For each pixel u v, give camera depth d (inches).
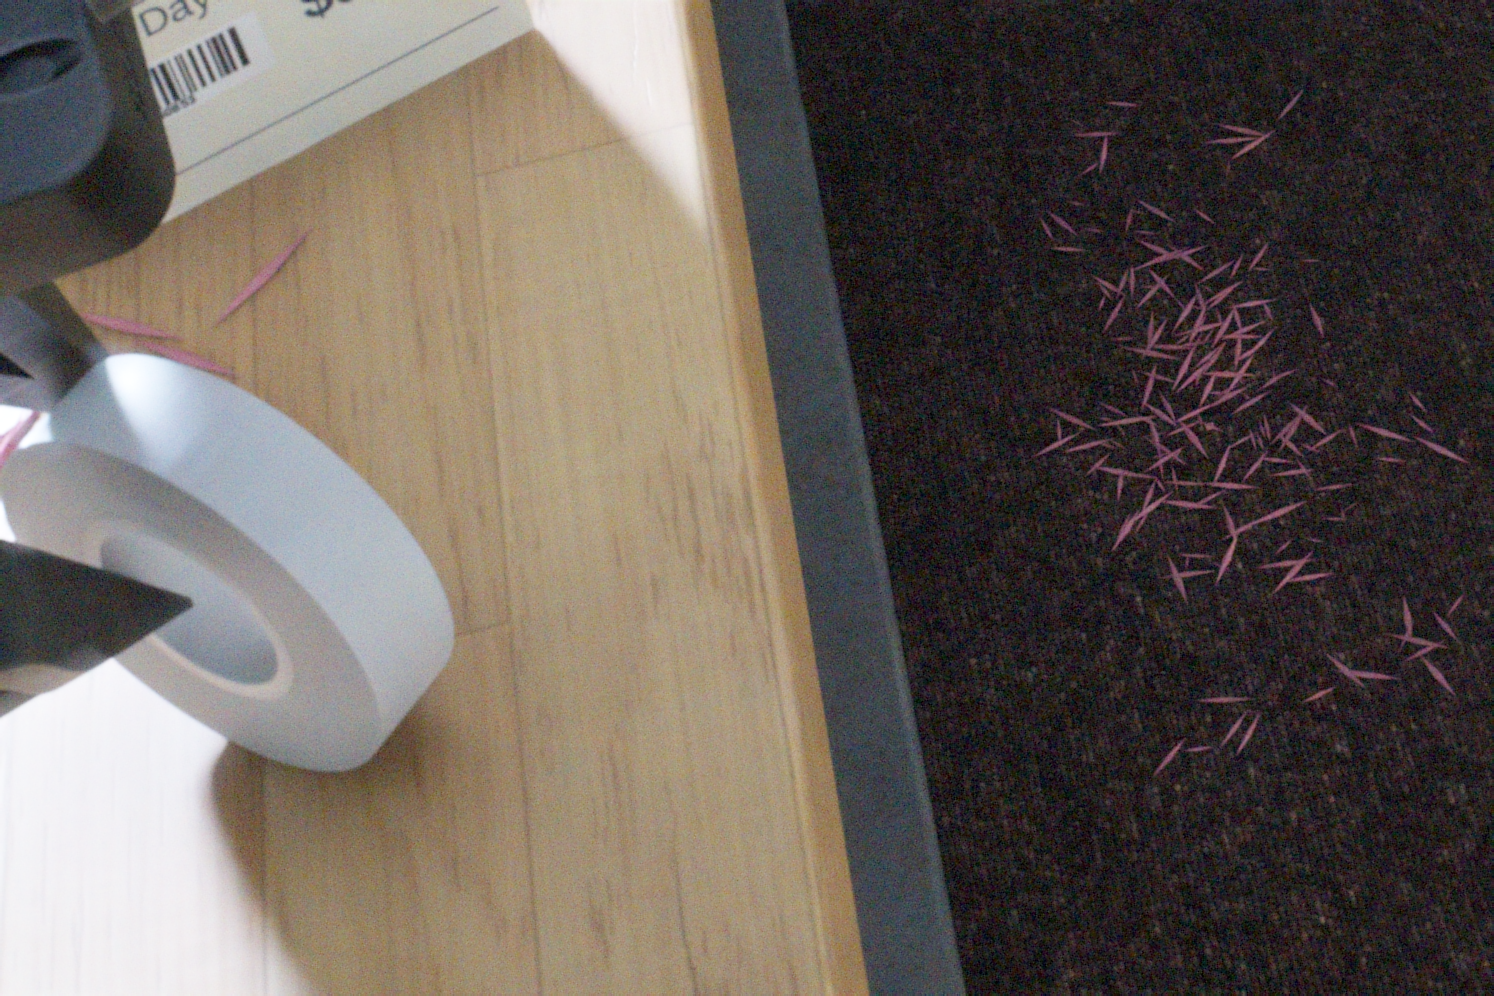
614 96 28.15
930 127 81.76
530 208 27.40
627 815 23.24
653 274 26.69
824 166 81.40
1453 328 75.01
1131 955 65.51
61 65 17.37
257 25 27.46
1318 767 67.78
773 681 23.84
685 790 23.31
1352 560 71.12
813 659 25.65
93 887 23.50
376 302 26.94
